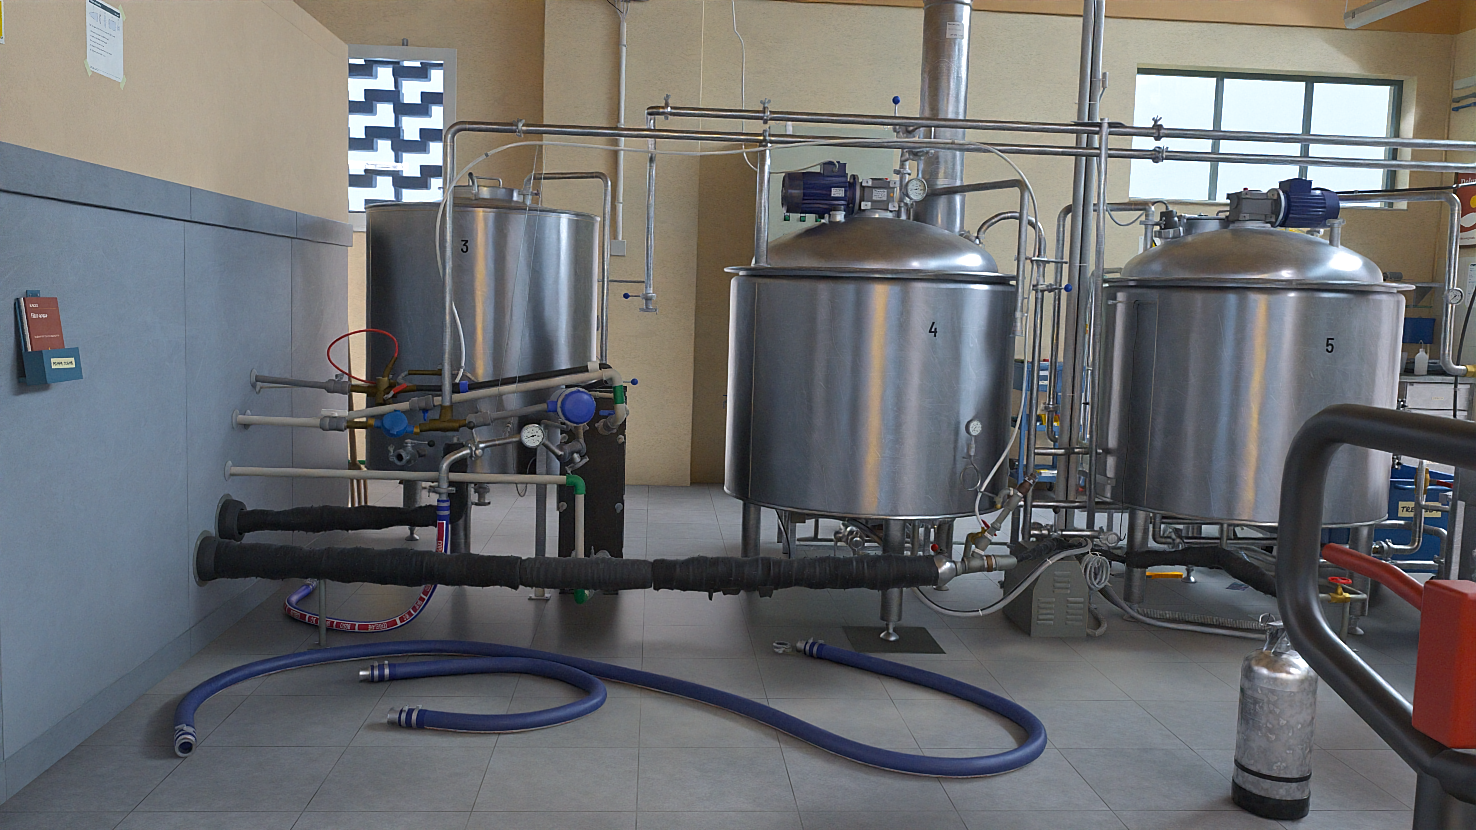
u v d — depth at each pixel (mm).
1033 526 4755
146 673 3506
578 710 3372
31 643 2854
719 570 4019
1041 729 3297
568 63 7356
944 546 5035
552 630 4285
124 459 3333
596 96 7388
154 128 3477
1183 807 2922
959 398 4204
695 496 7275
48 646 2935
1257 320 4228
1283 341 4212
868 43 7635
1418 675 667
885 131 7252
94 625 3177
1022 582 4337
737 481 4506
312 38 5027
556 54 7346
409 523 4338
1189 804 2941
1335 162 4433
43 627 2909
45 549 2909
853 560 4069
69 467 3019
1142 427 4519
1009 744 3307
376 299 5079
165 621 3644
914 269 4071
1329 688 3896
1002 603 4335
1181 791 3019
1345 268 4300
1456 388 4891
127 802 2764
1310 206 4672
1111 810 2891
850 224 4393
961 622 4567
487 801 2831
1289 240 4415
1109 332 4718
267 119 4476
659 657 4004
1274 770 2849
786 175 4564
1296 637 796
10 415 2735
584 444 4422
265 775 2941
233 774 2940
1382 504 4431
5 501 2723
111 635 3279
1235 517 4306
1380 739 3438
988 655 4146
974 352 4221
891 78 7667
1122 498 4589
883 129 7695
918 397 4144
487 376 4948
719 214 7672
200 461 3895
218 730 3227
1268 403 4240
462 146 7514
